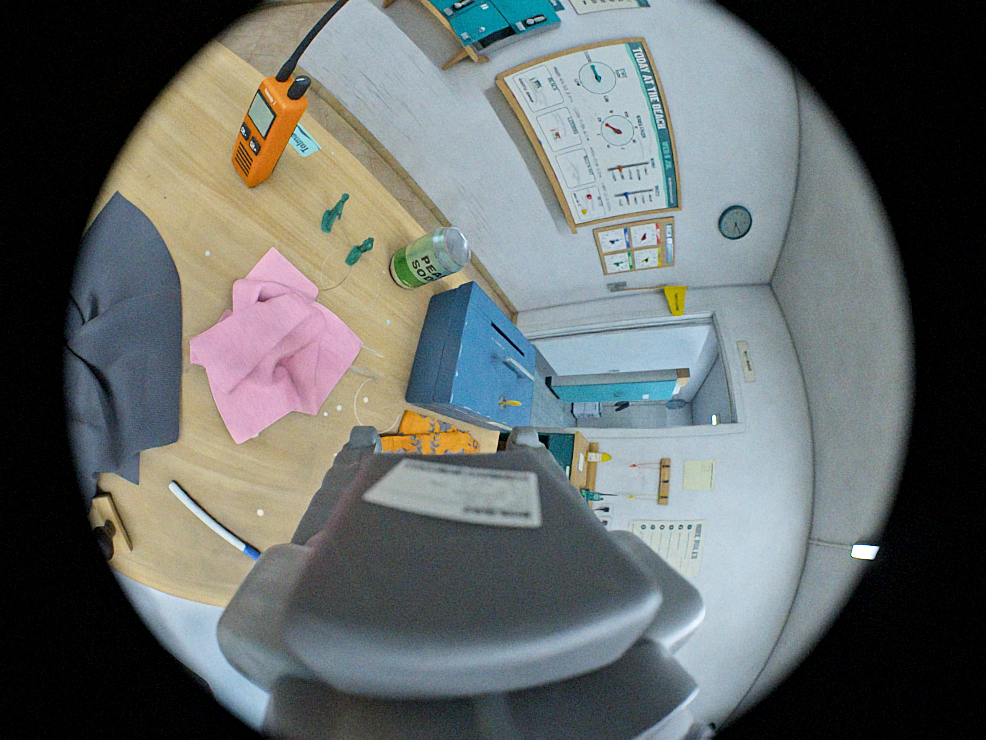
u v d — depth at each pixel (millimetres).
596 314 2242
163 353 91
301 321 190
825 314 583
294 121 107
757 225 952
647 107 682
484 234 1866
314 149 207
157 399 80
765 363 1191
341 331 273
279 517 179
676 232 1373
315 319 210
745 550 792
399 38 483
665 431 1512
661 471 1411
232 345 148
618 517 1444
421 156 1273
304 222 221
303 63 446
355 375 290
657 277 1827
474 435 501
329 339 258
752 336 1321
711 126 587
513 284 2366
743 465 1075
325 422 250
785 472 823
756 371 1228
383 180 1306
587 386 3261
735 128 495
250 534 144
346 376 279
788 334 1091
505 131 1069
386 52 558
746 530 860
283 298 179
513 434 141
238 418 160
